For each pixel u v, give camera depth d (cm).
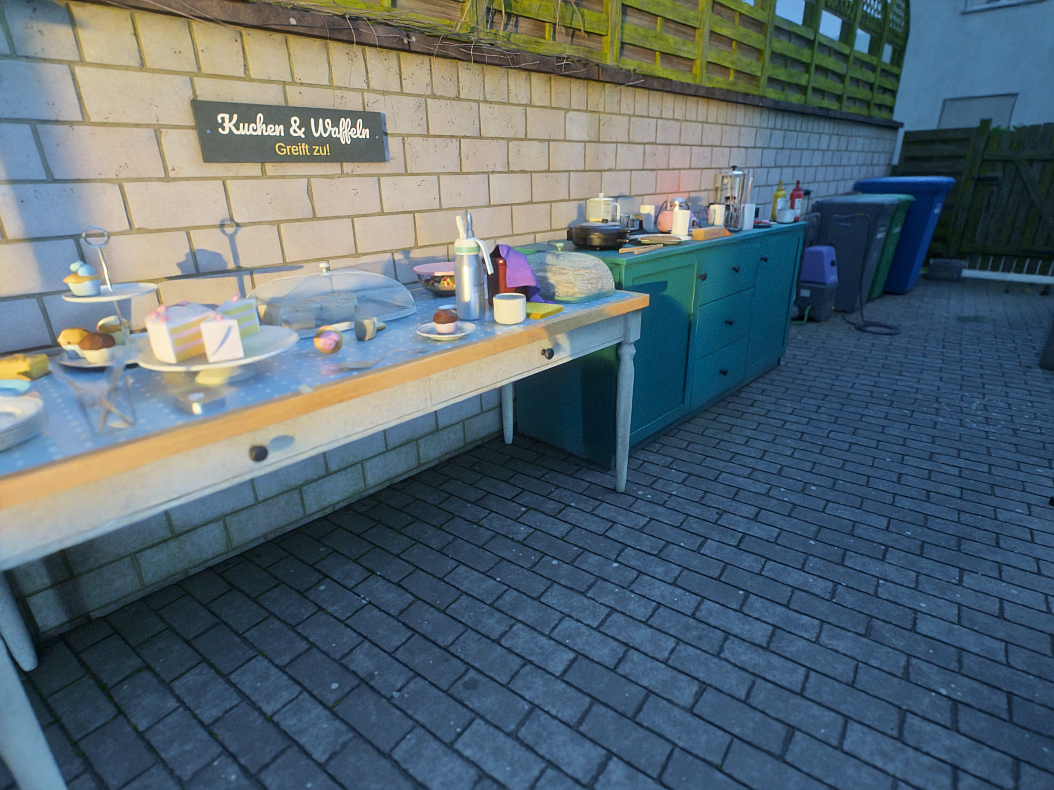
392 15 186.3
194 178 149.6
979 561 173.1
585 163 259.9
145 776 115.7
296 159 165.6
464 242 151.1
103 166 135.3
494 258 166.8
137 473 93.1
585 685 134.1
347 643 147.6
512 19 224.9
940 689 131.2
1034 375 323.1
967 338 394.1
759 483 218.4
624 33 270.6
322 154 170.6
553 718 126.2
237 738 123.1
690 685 133.6
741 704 128.6
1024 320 435.9
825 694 130.6
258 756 119.2
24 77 122.0
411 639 148.5
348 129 174.5
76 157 131.3
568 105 242.7
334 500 205.4
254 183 160.3
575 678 136.0
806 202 469.8
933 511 198.5
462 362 134.3
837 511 199.7
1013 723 123.2
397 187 193.2
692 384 261.8
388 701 131.5
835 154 491.6
